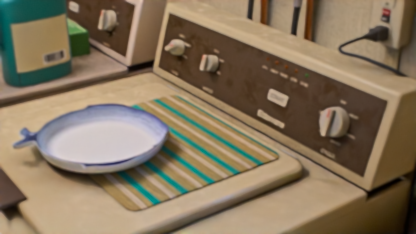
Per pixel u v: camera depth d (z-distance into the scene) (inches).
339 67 42.08
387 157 39.70
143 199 37.26
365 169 40.11
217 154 42.45
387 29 44.58
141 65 67.21
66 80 57.07
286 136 45.63
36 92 55.39
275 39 47.52
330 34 51.87
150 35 60.52
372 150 39.69
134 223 35.20
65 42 56.65
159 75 58.31
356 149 40.61
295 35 52.46
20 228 35.96
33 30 53.83
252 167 40.88
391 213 42.81
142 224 35.12
